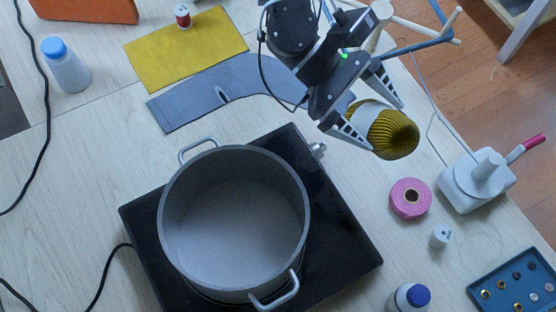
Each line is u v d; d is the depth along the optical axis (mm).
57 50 891
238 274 775
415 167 934
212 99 979
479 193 855
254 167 789
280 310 760
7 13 1054
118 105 973
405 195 910
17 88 982
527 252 870
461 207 871
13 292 807
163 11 1069
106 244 861
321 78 655
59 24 1047
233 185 835
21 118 1128
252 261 783
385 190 913
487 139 1804
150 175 915
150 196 830
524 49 1969
